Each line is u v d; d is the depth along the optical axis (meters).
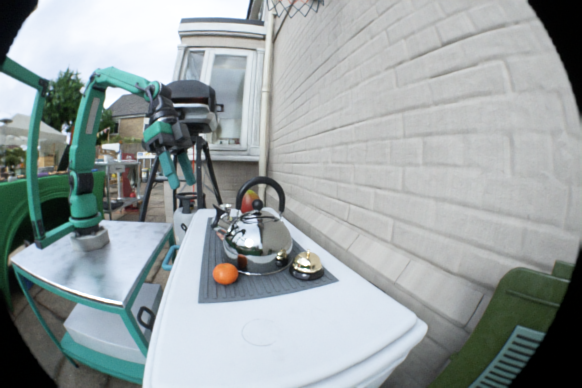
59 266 0.207
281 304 0.300
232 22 1.701
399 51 0.384
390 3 0.345
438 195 0.327
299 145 1.172
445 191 0.309
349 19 0.567
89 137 0.371
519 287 0.070
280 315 0.270
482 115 0.204
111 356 0.243
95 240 0.375
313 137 0.978
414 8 0.277
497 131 0.176
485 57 0.152
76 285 0.194
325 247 0.742
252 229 0.414
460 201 0.270
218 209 0.421
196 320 0.231
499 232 0.170
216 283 0.346
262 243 0.398
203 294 0.301
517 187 0.139
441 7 0.196
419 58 0.328
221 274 0.336
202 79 1.802
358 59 0.570
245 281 0.366
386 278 0.407
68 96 5.907
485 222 0.206
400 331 0.203
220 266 0.355
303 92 1.099
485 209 0.210
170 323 0.208
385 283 0.407
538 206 0.086
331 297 0.318
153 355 0.148
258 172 2.062
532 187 0.103
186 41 1.647
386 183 0.497
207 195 1.927
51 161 1.545
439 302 0.245
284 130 1.490
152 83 0.310
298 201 1.186
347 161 0.689
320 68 0.860
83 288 0.201
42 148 3.658
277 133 1.697
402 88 0.408
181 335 0.190
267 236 0.409
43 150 3.719
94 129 0.383
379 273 0.436
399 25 0.351
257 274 0.391
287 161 1.407
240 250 0.395
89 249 0.349
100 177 1.407
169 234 0.695
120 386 0.177
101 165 1.568
